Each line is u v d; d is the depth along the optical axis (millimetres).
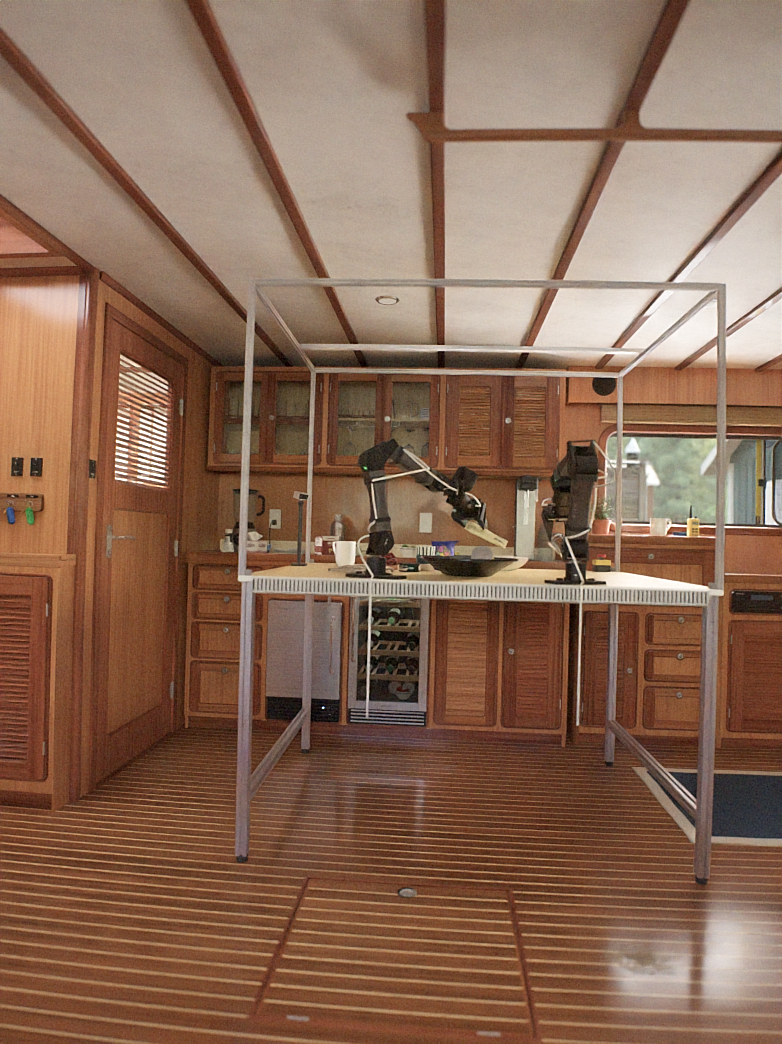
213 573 3477
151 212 2042
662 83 1415
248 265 2490
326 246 2311
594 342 3334
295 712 3430
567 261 2333
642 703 3371
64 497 2509
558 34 1286
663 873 2046
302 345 2861
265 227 2174
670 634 3363
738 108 1484
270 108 1549
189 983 1478
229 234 2230
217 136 1666
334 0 1217
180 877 1952
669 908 1843
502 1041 1326
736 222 1992
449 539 3916
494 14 1241
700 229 2086
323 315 3046
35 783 2368
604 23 1251
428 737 3426
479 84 1446
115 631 2801
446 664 3368
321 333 3321
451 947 1650
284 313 3031
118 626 2827
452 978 1527
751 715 3325
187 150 1730
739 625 3333
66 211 2075
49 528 2511
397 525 3942
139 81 1455
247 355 2088
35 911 1733
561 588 1984
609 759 3064
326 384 3702
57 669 2386
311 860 2090
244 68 1411
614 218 2041
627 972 1555
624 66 1368
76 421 2513
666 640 3359
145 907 1782
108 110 1560
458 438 3627
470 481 2247
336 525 3726
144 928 1684
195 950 1602
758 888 1952
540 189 1887
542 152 1701
